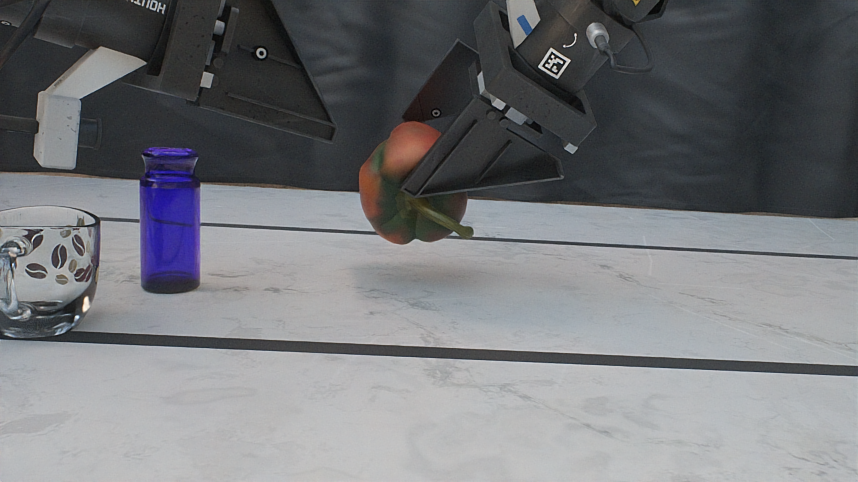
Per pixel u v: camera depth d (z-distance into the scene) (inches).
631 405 13.22
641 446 11.67
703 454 11.53
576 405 13.06
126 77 16.61
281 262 21.86
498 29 17.96
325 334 15.88
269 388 12.93
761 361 15.96
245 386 12.95
